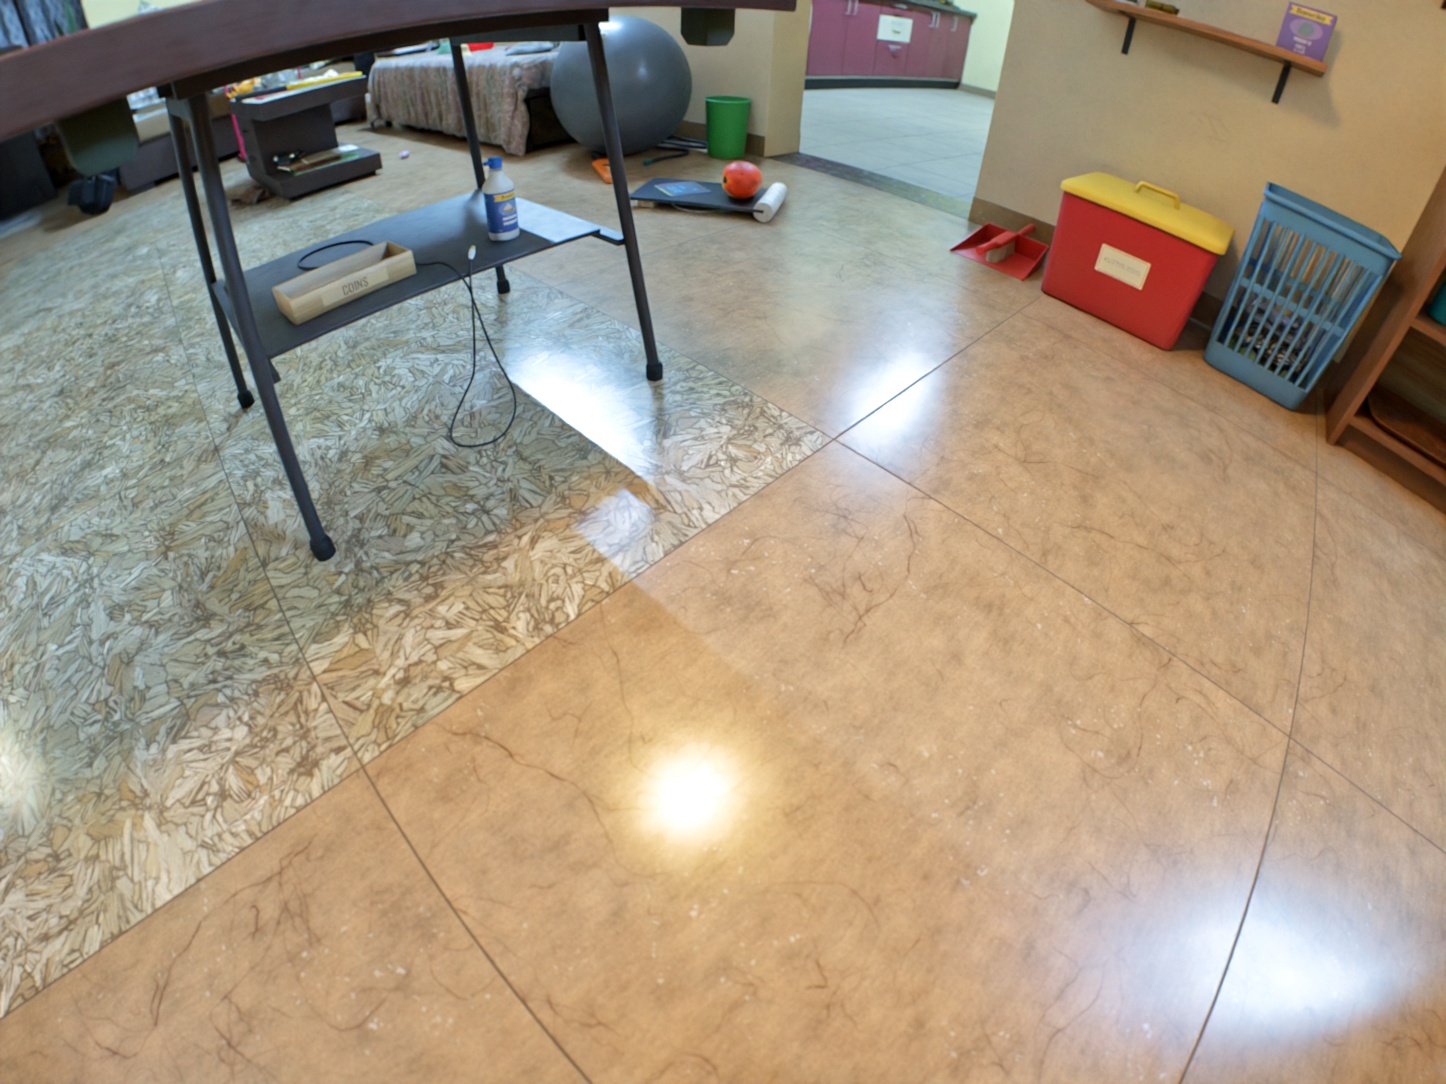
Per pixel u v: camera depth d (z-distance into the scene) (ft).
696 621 2.412
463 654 2.254
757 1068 1.344
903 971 1.527
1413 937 1.332
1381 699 2.080
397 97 9.579
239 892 1.532
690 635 2.365
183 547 2.548
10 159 9.423
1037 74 4.887
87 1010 1.152
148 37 0.881
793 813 1.884
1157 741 2.028
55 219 8.806
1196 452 3.392
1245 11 3.285
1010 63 5.004
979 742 2.059
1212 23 3.530
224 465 2.992
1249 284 3.718
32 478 2.887
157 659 2.097
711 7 1.914
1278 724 2.040
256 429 3.229
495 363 3.710
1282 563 2.716
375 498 2.834
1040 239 5.808
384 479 2.933
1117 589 2.572
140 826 1.610
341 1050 1.268
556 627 2.365
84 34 0.779
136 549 2.519
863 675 2.257
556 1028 1.396
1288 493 3.161
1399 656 2.249
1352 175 3.339
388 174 7.488
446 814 1.817
